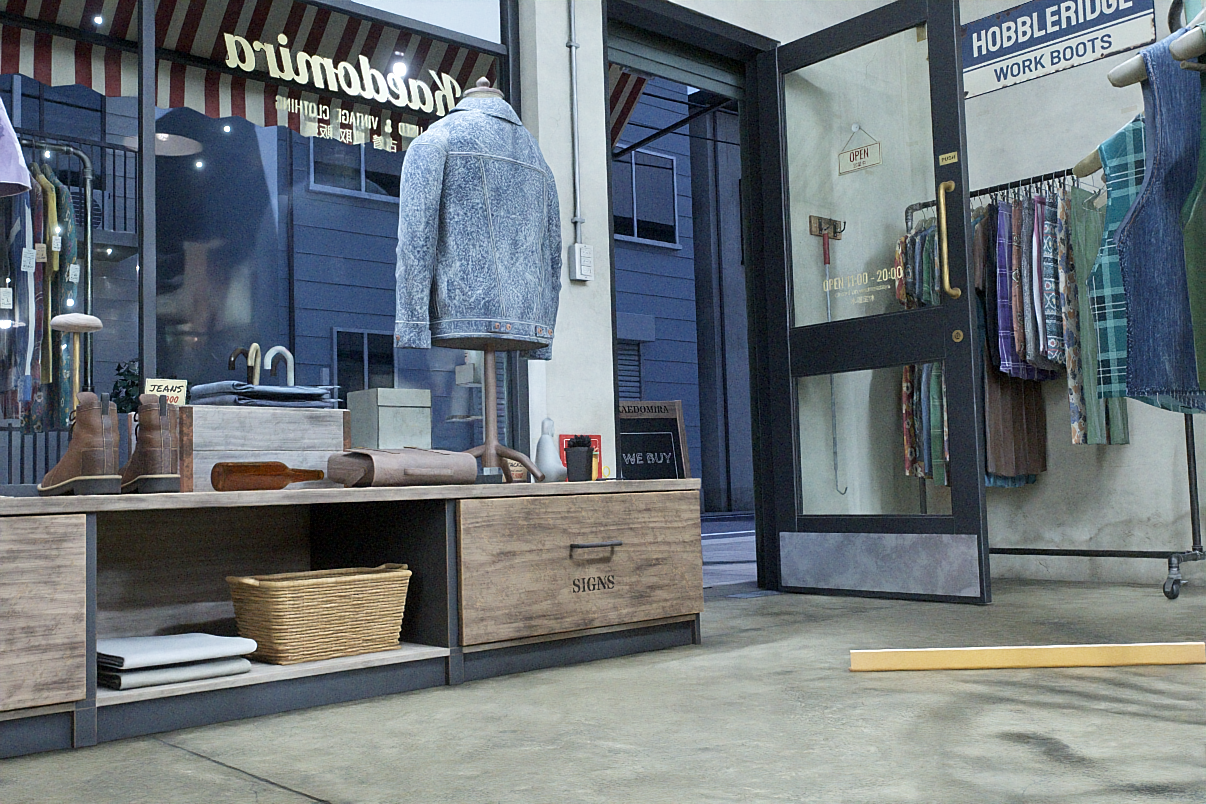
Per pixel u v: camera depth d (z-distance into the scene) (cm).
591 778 177.1
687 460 628.3
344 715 233.3
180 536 291.7
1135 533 452.2
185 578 291.8
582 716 224.9
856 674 263.0
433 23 373.0
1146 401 210.9
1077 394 426.7
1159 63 170.0
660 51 463.3
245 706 233.3
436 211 307.6
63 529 208.9
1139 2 455.6
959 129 402.6
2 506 202.5
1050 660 263.7
